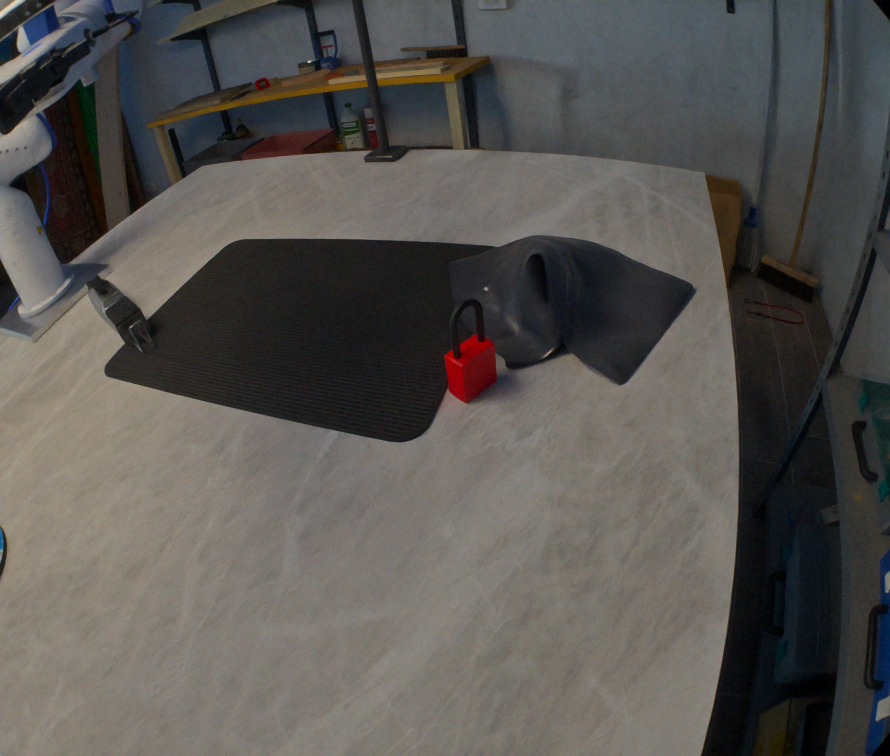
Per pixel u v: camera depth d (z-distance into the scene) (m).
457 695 0.257
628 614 0.276
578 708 0.238
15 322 0.679
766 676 0.737
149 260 0.753
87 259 0.834
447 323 0.504
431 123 2.232
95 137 2.712
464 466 0.380
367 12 1.917
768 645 0.785
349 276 0.595
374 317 0.528
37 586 0.328
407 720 0.248
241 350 0.521
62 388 0.532
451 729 0.241
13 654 0.275
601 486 0.349
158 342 0.560
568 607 0.288
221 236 0.761
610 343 0.442
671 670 0.242
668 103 1.737
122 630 0.300
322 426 0.427
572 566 0.308
